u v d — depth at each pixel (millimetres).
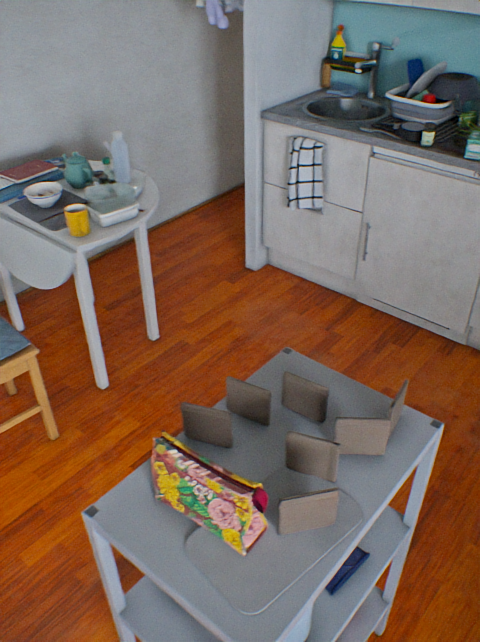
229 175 4172
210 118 3798
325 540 953
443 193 2429
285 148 2856
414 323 2903
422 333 2848
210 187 4061
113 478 2155
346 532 965
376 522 1360
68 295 3156
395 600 1763
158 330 2892
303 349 2758
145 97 3319
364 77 3030
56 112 2917
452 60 2703
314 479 1054
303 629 1084
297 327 2899
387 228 2689
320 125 2641
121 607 1189
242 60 3822
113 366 2673
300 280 3252
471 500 2055
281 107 2866
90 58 2948
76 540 1945
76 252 2057
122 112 3235
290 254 3168
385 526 1351
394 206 2611
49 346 2798
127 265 3406
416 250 2643
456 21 2610
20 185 2431
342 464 1085
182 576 907
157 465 983
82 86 2975
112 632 1694
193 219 3882
